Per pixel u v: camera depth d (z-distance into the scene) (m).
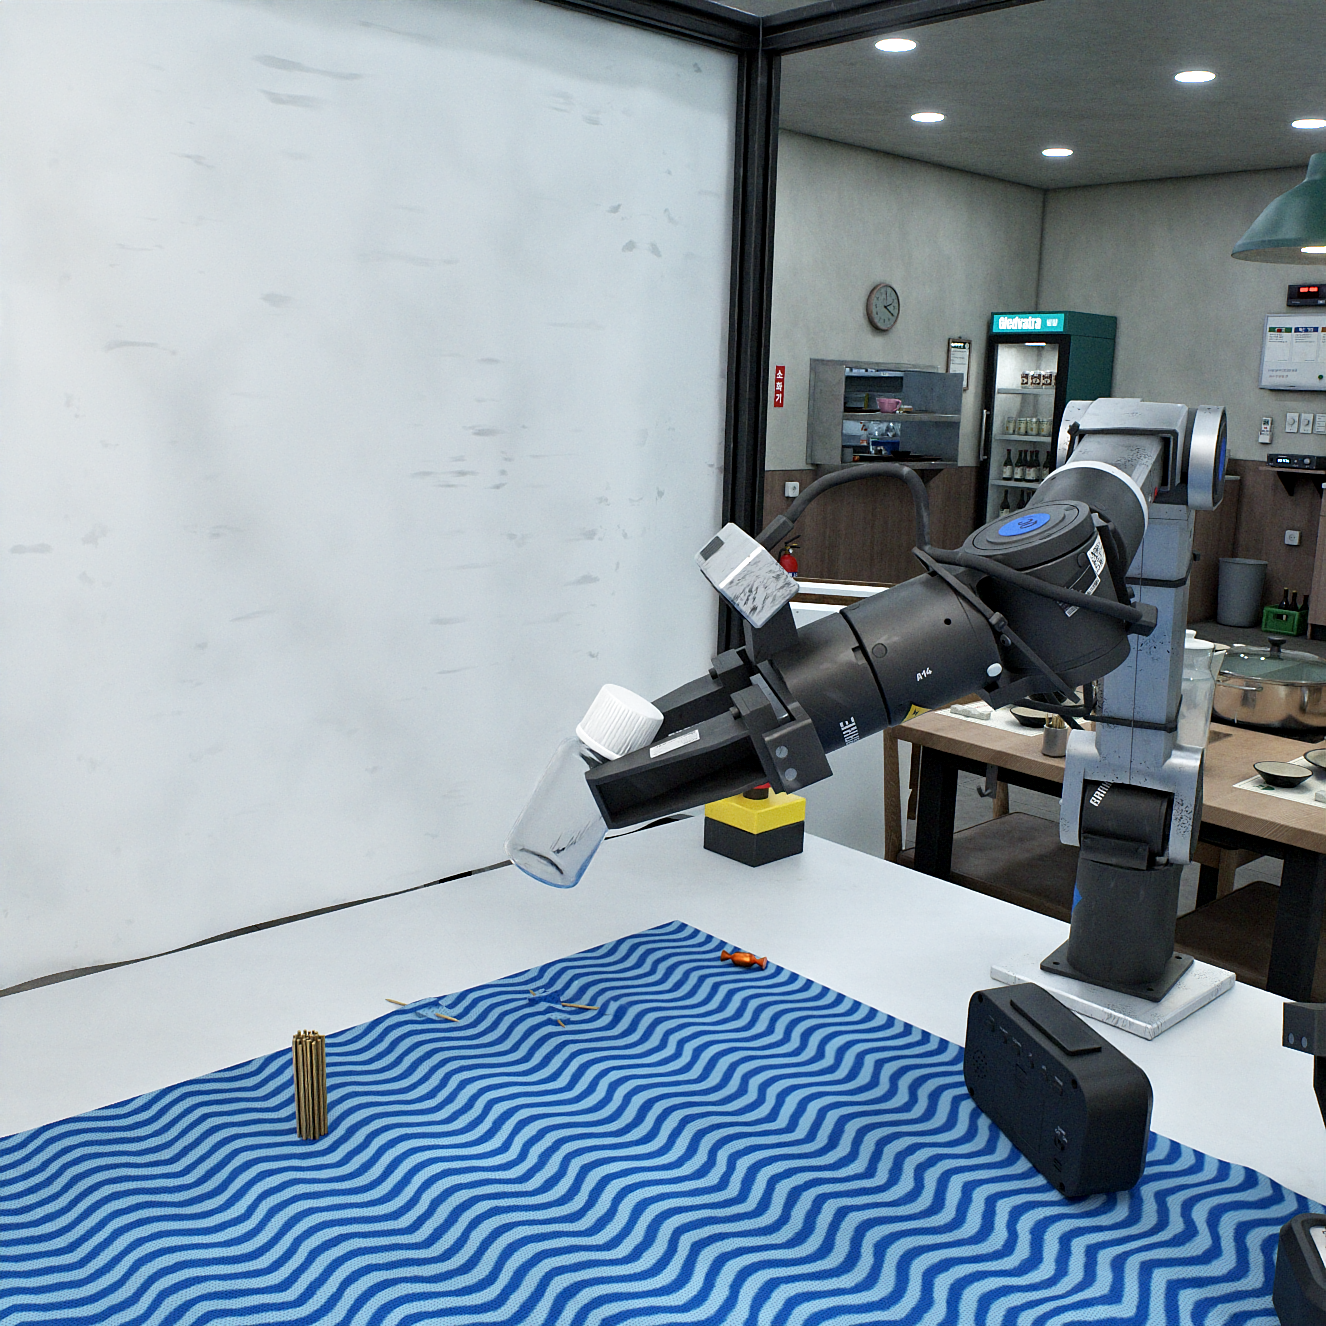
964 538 9.066
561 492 1.165
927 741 2.270
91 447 0.883
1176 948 2.085
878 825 3.044
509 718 1.168
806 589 3.349
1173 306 8.417
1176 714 0.891
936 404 8.555
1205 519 7.980
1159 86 5.962
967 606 0.563
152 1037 0.847
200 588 0.953
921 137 7.392
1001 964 0.974
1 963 0.901
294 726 1.027
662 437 1.233
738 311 1.244
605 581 1.213
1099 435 0.721
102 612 0.906
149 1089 0.784
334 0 0.946
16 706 0.883
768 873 1.180
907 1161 0.734
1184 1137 0.764
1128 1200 0.700
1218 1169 0.728
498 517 1.121
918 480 0.568
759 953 1.010
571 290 1.135
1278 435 8.002
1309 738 2.291
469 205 1.050
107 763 0.926
